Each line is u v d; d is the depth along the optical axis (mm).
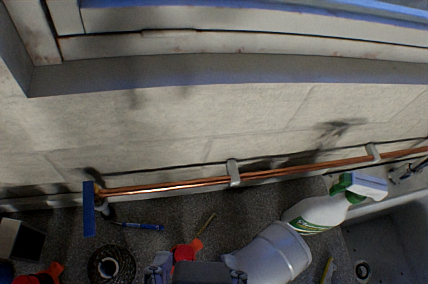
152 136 380
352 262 934
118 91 282
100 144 370
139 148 404
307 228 540
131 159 431
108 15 248
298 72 341
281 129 439
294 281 544
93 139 355
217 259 543
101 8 240
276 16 291
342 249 595
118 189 441
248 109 366
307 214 500
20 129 298
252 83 316
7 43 215
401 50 381
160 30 275
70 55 280
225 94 326
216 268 104
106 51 289
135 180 513
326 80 345
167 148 422
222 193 616
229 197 614
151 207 572
